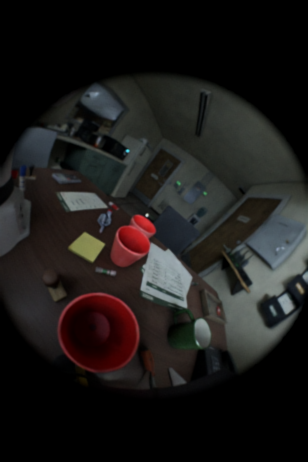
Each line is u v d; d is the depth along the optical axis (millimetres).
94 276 203
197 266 1478
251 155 805
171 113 1109
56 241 187
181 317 258
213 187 2634
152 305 240
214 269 1095
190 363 135
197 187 2724
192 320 180
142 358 110
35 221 165
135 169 2018
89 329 114
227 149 1150
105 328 132
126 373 78
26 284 86
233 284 724
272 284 377
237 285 602
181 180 2875
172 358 139
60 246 188
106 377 55
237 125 536
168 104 868
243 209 1300
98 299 117
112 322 140
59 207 253
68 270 170
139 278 283
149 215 1795
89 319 128
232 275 806
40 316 74
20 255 100
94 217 341
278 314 184
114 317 137
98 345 100
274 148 344
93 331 115
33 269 113
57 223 217
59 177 317
